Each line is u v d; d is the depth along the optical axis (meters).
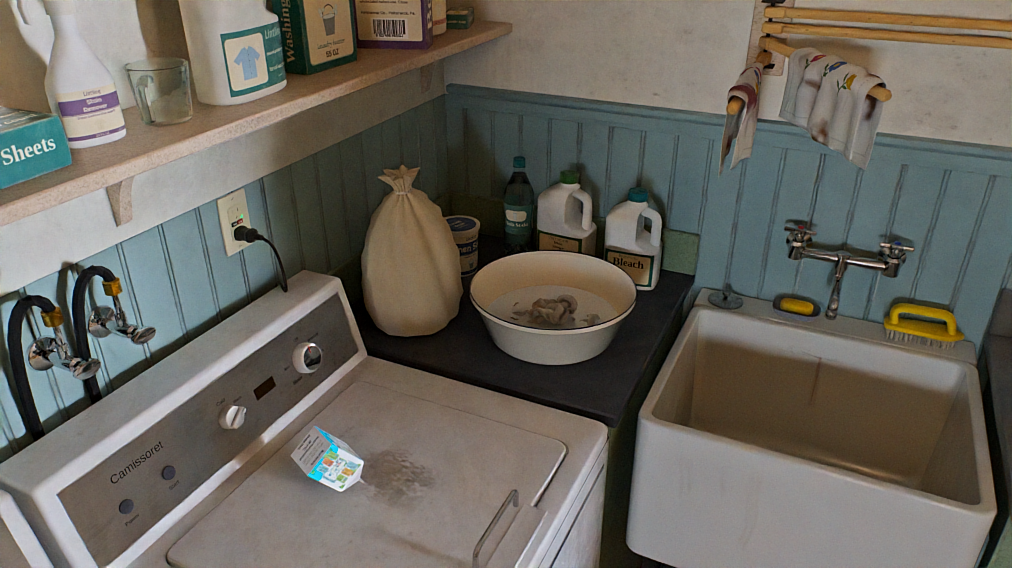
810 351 1.770
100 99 0.978
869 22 1.502
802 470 1.357
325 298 1.505
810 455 1.855
